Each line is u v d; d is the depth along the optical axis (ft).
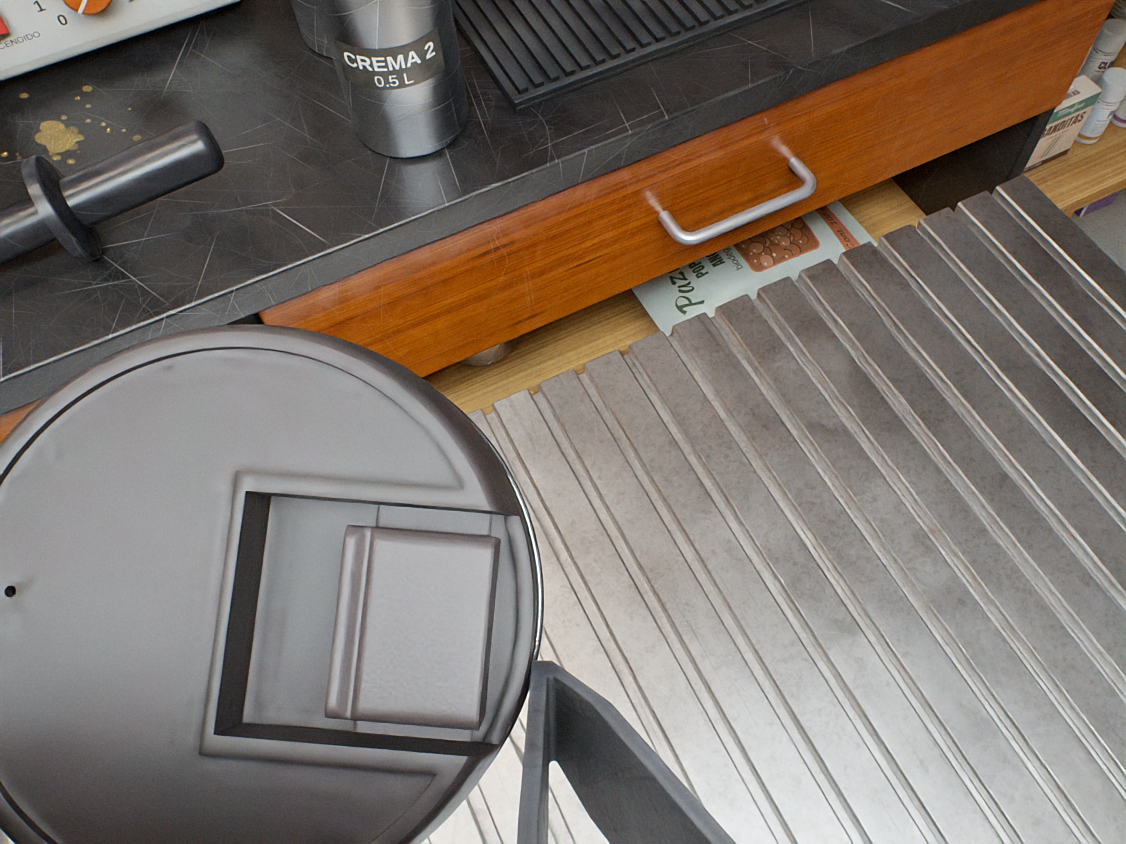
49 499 0.406
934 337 2.313
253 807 0.386
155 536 0.403
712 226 2.386
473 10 2.278
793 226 3.547
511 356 3.501
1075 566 2.002
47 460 0.408
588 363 2.328
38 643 0.396
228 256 1.962
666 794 0.365
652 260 2.572
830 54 2.180
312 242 1.969
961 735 1.842
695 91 2.137
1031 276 2.391
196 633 0.397
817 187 2.655
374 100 1.935
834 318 2.367
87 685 0.394
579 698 0.410
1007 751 1.823
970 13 2.289
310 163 2.086
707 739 1.864
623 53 2.195
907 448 2.164
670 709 1.897
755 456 2.203
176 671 0.395
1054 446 2.176
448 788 0.383
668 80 2.160
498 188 2.032
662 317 3.462
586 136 2.083
